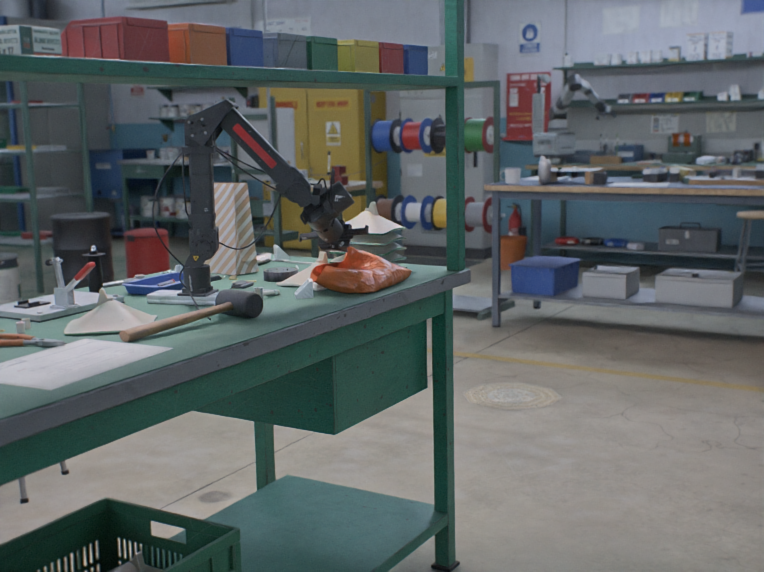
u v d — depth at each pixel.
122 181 10.095
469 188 8.541
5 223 11.606
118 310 1.993
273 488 2.974
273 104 6.884
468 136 6.178
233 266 2.632
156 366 1.694
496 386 4.645
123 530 2.328
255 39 1.947
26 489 3.370
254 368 1.975
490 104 8.497
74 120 10.594
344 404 2.367
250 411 2.461
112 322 1.970
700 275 5.492
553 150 7.635
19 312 2.114
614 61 7.811
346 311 2.169
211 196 2.211
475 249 8.635
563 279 5.892
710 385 4.599
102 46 1.677
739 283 5.480
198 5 9.494
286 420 2.407
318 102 8.981
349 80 2.120
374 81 2.206
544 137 7.695
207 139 2.167
